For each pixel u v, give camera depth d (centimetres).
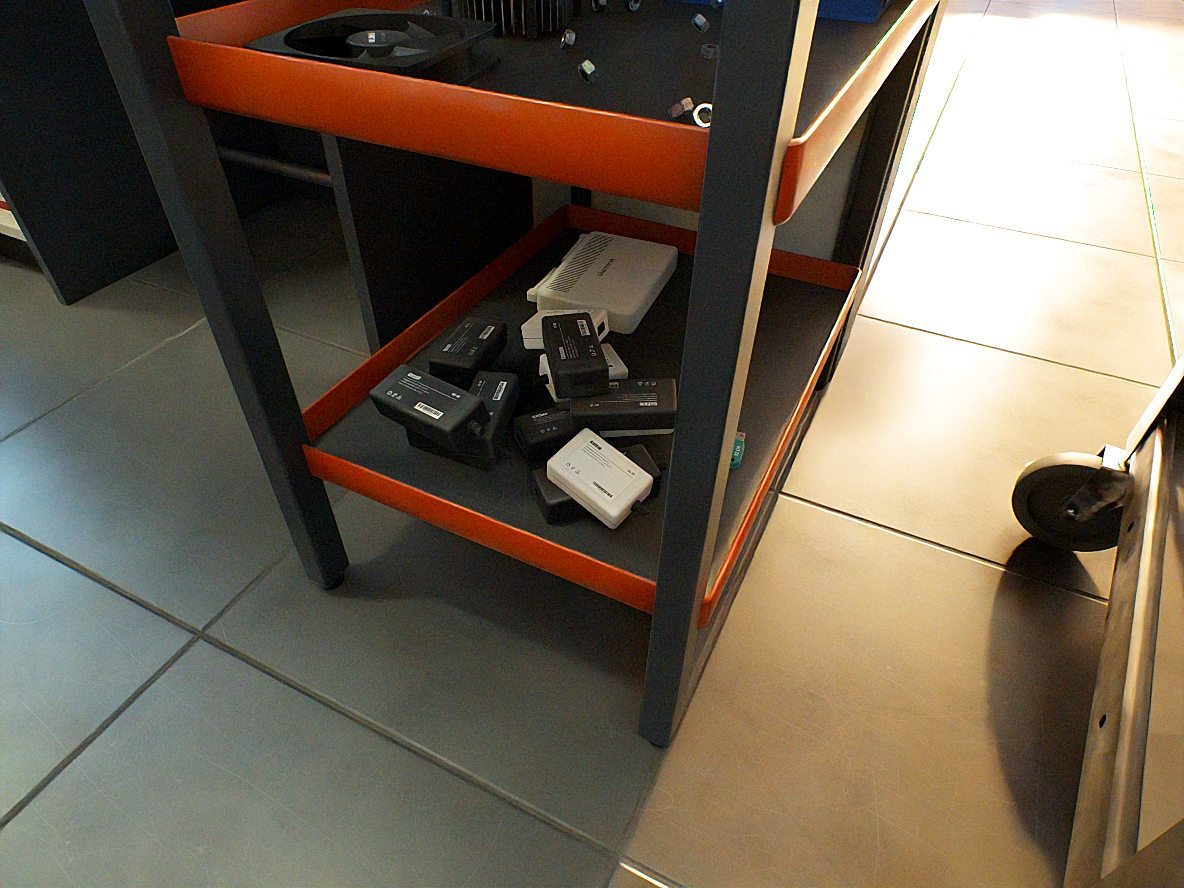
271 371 58.5
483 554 79.9
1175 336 113.8
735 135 29.3
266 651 70.7
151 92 43.3
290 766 62.4
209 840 58.0
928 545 81.6
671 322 85.9
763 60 27.2
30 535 81.3
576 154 35.6
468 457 66.2
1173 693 46.9
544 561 58.1
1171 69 225.7
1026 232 140.3
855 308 103.0
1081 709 67.1
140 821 59.0
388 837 58.3
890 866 57.1
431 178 86.4
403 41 46.5
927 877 56.6
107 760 62.7
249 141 137.5
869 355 109.0
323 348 108.9
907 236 138.5
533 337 72.1
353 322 114.3
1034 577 78.4
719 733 65.0
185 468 89.5
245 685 68.0
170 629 72.4
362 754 63.3
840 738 64.8
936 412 99.1
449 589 76.4
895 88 76.8
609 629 73.0
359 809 59.9
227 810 59.7
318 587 76.4
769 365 79.6
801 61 28.6
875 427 96.7
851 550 80.9
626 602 56.4
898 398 101.4
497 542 59.5
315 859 57.1
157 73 43.3
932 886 56.1
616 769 62.5
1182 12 285.9
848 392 102.3
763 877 56.4
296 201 147.3
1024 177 160.5
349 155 73.6
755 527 83.3
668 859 57.3
